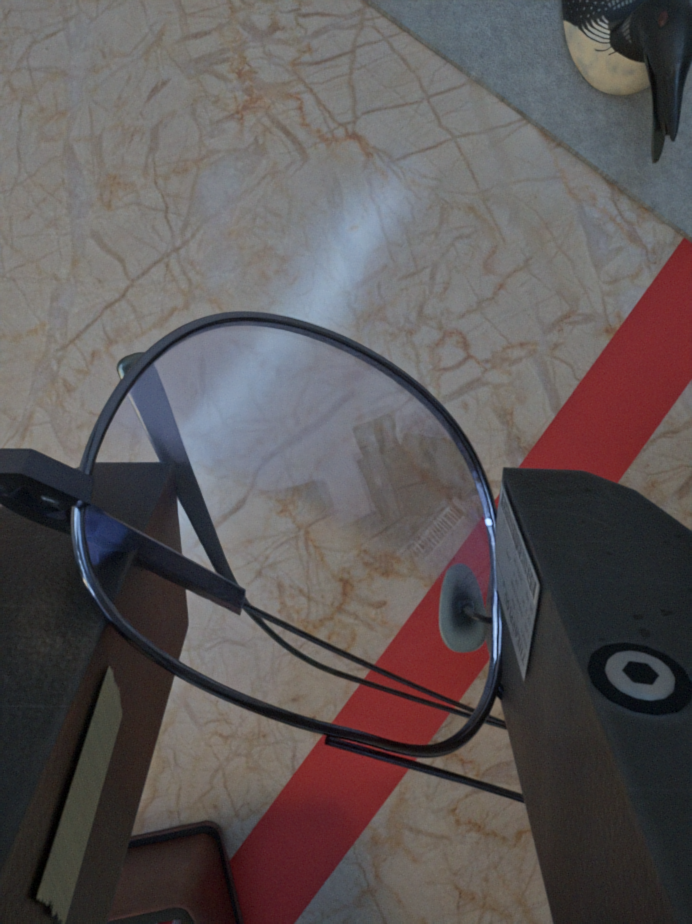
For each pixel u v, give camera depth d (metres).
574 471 0.096
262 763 0.276
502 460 0.278
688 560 0.079
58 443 0.275
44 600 0.070
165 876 0.244
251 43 0.277
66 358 0.275
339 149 0.277
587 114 0.276
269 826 0.276
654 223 0.280
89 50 0.276
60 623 0.068
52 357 0.275
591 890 0.060
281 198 0.277
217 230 0.276
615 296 0.279
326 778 0.277
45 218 0.275
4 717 0.058
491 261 0.279
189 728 0.276
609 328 0.279
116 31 0.276
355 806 0.277
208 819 0.276
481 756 0.278
